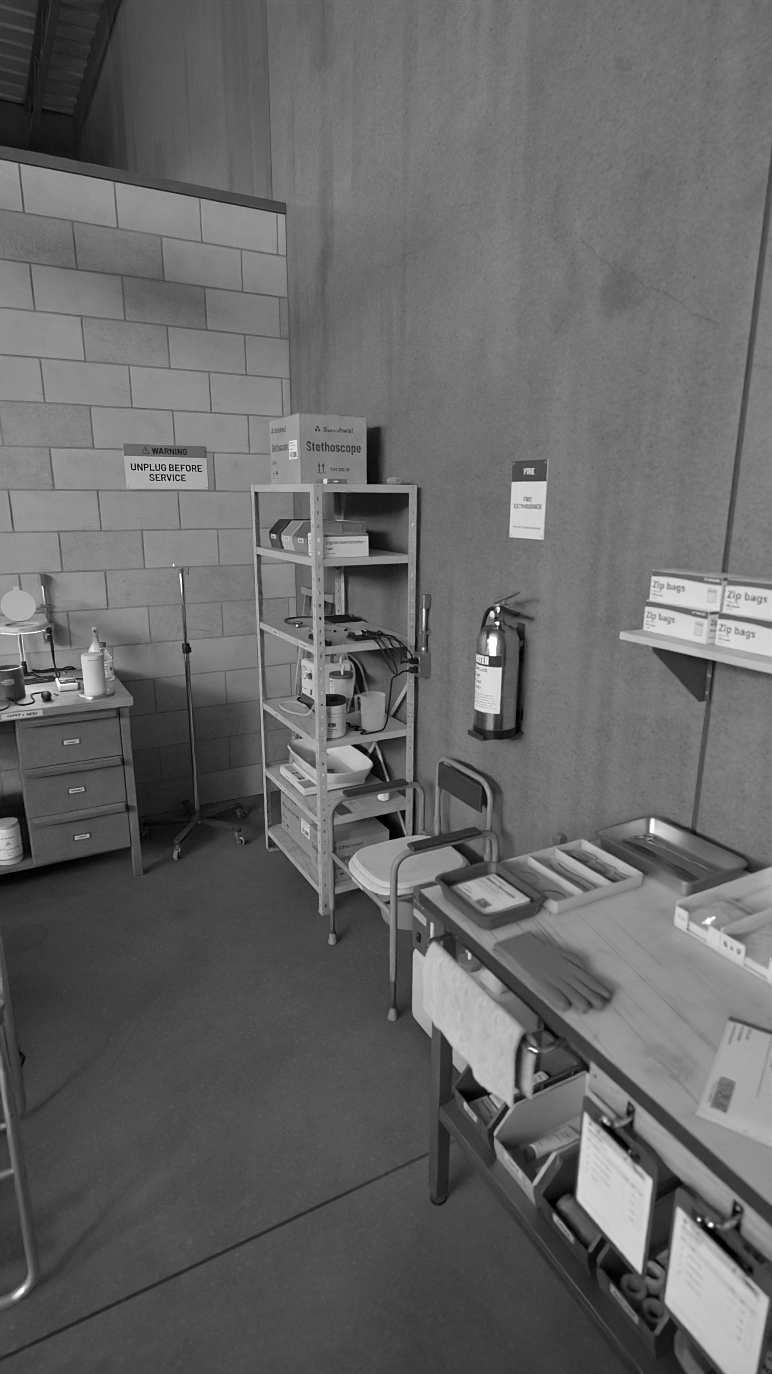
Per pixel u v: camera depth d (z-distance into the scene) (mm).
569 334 2204
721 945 1503
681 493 1923
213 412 3934
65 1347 1613
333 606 3886
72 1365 1580
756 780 1829
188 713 3843
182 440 3888
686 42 1759
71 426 3626
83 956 2968
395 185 2933
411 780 3327
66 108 8839
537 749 2570
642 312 1963
